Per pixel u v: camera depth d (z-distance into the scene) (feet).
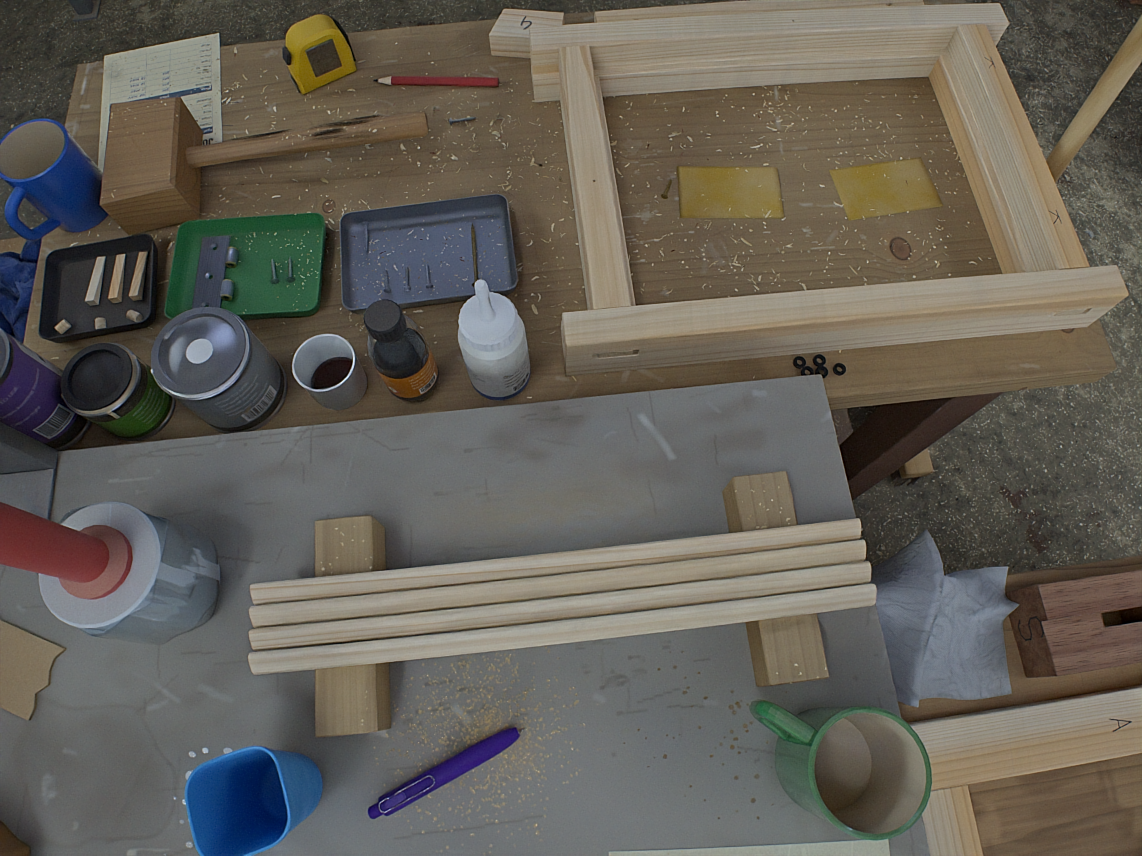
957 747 2.424
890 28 2.683
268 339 2.470
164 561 1.682
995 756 2.413
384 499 2.046
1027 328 2.461
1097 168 5.910
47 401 2.153
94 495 2.043
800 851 1.746
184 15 6.441
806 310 2.259
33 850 1.727
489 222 2.628
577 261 2.579
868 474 3.978
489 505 2.042
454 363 2.442
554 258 2.583
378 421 2.126
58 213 2.498
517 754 1.823
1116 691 2.488
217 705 1.855
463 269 2.560
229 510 2.032
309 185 2.688
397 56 2.908
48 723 1.831
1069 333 2.498
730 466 2.085
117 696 1.858
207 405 2.123
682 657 1.906
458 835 1.757
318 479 2.065
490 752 1.781
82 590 1.601
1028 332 2.497
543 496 2.052
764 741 1.835
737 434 2.118
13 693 1.846
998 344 2.480
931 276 2.570
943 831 2.334
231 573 1.972
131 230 2.580
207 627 1.922
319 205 2.657
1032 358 2.463
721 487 2.064
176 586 1.741
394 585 1.778
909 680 2.500
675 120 2.800
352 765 1.810
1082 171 5.896
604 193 2.403
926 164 2.741
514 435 2.113
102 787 1.781
